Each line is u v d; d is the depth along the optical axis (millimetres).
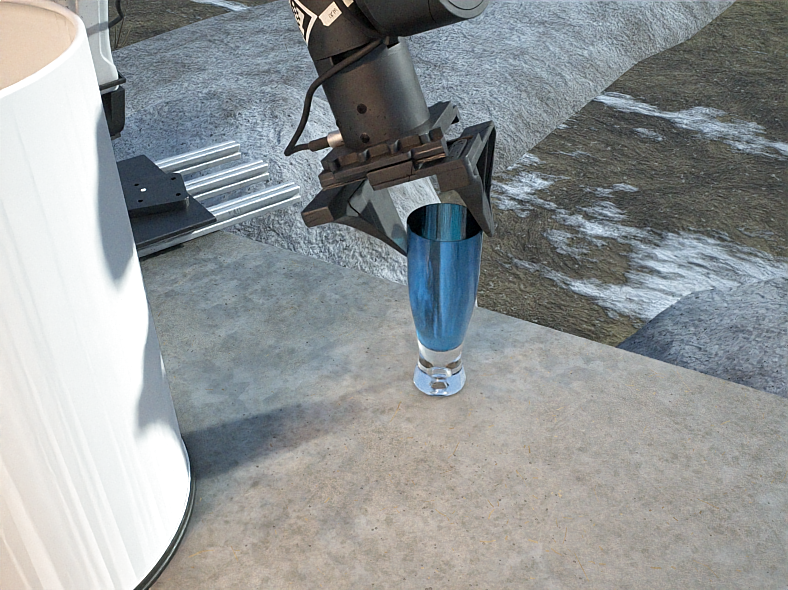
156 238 774
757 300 1650
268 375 642
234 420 599
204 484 547
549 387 626
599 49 3966
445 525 516
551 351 663
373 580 483
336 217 475
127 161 918
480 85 3453
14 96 308
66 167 346
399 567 490
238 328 694
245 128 1779
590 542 504
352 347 671
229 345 675
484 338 679
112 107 734
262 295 736
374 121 458
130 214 804
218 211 828
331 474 554
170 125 1966
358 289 742
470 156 439
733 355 1483
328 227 1696
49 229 342
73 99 347
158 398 468
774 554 493
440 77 3532
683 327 1690
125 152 1966
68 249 356
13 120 311
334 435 585
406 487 543
